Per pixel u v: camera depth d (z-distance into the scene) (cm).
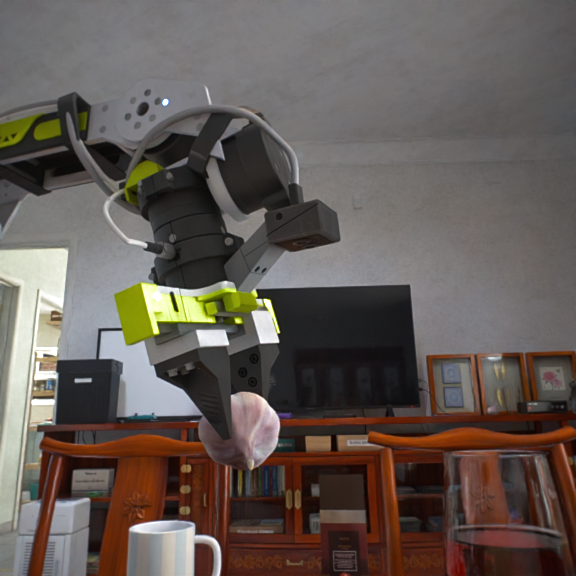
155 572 59.5
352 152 343.5
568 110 310.7
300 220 34.0
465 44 254.7
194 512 253.3
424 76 277.5
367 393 281.4
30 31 240.3
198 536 64.1
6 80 273.3
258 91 286.8
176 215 37.2
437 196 338.4
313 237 34.4
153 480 93.1
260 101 295.6
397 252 329.3
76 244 336.1
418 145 339.8
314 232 33.6
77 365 275.3
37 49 251.7
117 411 293.5
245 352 40.1
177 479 288.2
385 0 227.2
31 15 231.1
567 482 87.6
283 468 265.4
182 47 252.5
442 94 293.0
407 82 282.0
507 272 323.6
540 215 332.7
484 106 305.0
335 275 326.6
